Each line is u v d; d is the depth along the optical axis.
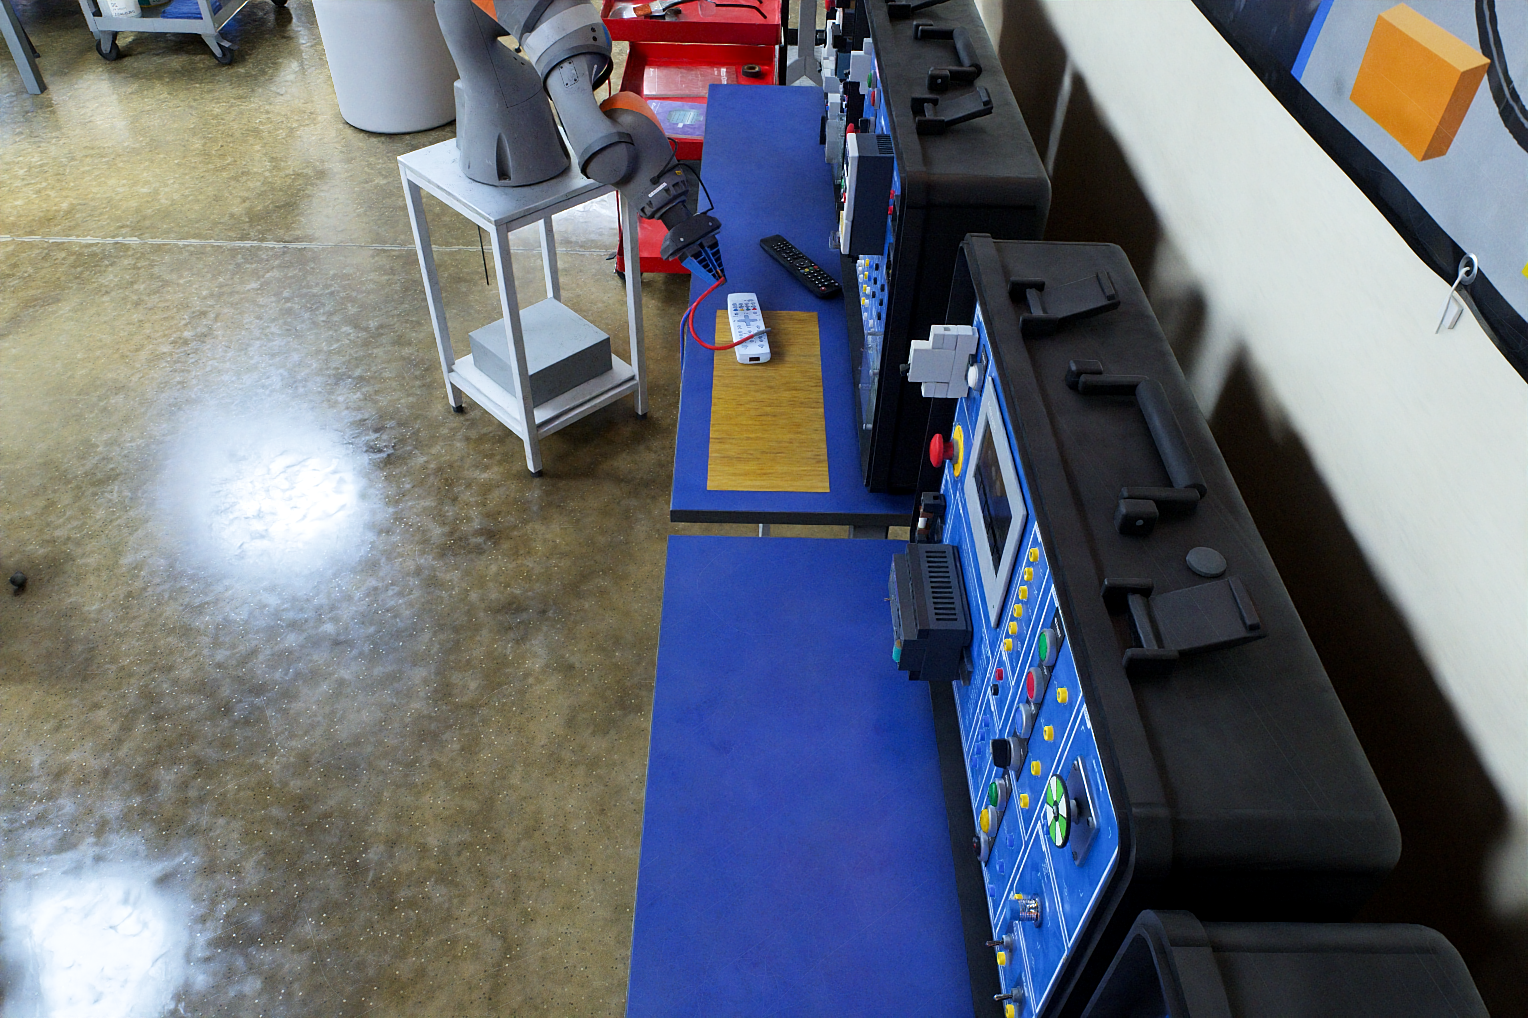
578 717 2.173
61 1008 1.732
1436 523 0.852
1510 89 0.776
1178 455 0.858
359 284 3.315
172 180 3.766
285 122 4.130
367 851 1.947
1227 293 1.231
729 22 2.675
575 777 2.071
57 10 4.914
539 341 2.690
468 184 2.314
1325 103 1.013
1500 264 0.774
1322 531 1.020
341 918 1.855
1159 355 1.001
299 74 4.466
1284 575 1.090
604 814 2.016
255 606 2.360
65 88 4.299
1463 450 0.822
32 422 2.792
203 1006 1.741
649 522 2.589
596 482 2.687
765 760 1.234
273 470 2.684
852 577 1.448
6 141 3.947
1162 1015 0.643
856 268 1.980
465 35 2.131
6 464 2.671
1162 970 0.581
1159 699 0.711
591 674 2.252
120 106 4.192
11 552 2.456
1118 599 0.768
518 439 2.799
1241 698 0.714
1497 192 0.782
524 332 2.716
